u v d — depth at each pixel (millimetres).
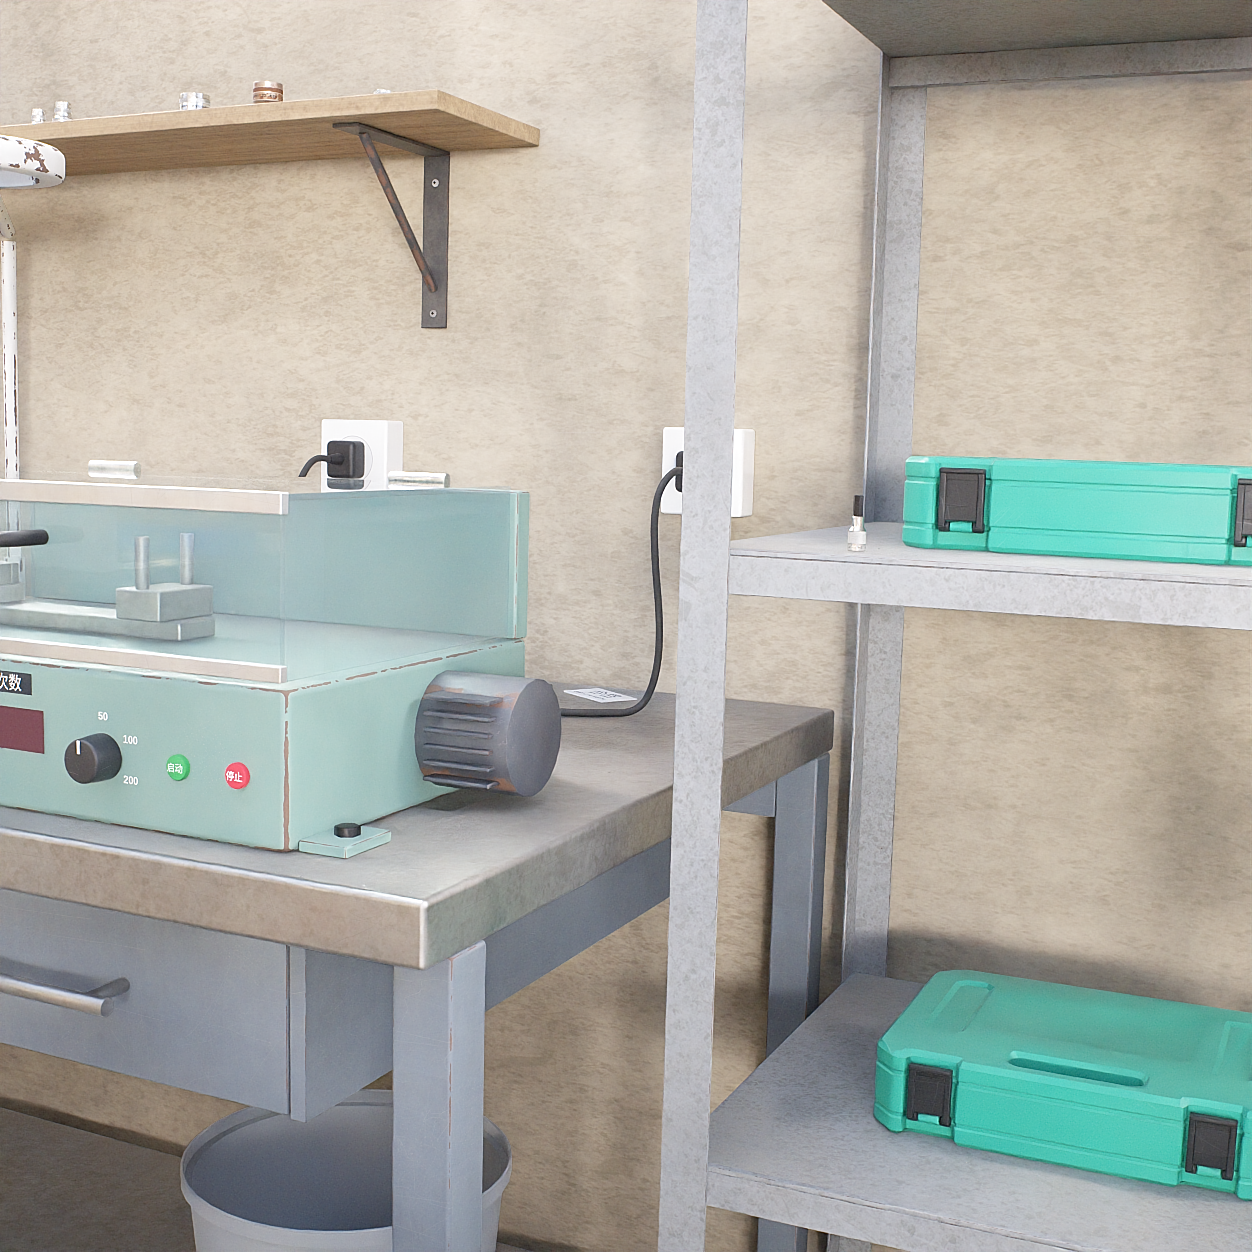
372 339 1740
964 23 1308
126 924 1029
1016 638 1483
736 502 1548
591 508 1651
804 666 1572
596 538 1651
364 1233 1205
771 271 1547
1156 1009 1272
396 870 934
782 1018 1541
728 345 1055
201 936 1004
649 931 1669
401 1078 927
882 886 1525
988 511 1115
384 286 1727
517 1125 1760
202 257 1823
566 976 1716
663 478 1484
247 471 1825
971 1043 1192
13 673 1035
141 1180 1849
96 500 992
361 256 1736
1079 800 1473
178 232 1834
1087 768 1468
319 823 986
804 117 1519
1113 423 1429
